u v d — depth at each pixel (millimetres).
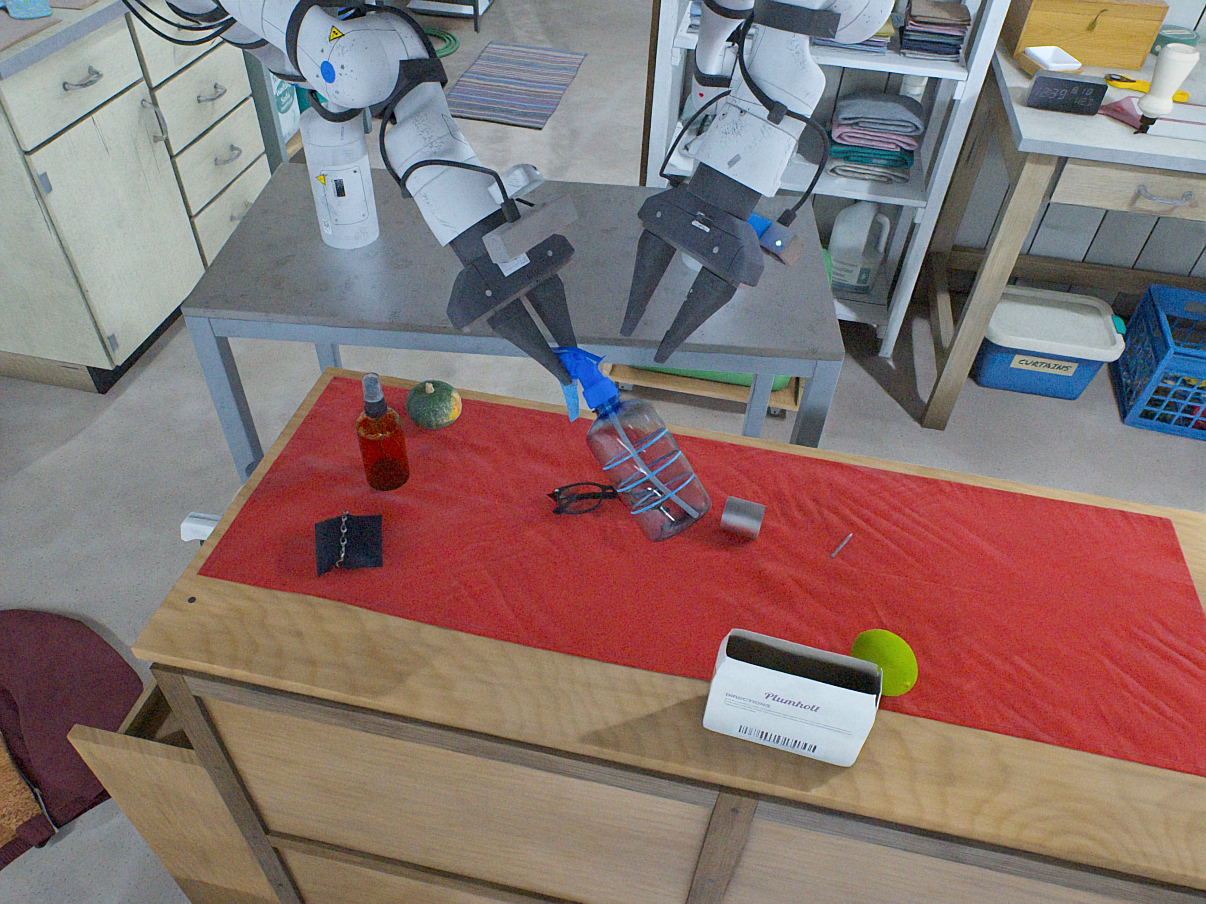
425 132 783
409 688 904
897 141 2378
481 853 1107
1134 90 2111
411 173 796
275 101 2960
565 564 1026
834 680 843
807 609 994
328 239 1425
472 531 1056
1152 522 1112
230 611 962
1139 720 910
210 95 2580
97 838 1611
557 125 3839
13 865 1572
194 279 2654
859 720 802
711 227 768
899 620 988
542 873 1110
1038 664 954
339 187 1354
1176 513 1126
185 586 983
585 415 1215
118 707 1745
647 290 837
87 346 2352
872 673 818
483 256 815
